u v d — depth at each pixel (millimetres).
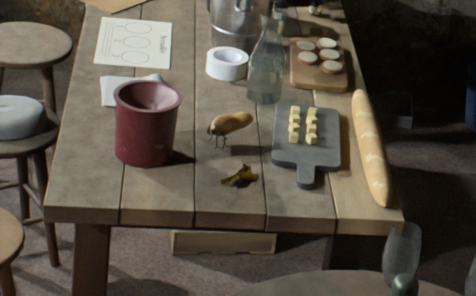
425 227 3875
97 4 3248
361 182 2624
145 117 2441
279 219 2440
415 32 4649
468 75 4525
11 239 2669
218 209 2415
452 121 4640
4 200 3572
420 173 4205
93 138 2585
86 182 2417
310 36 3283
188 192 2454
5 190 3622
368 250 3687
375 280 2031
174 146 2618
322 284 1991
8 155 3013
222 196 2464
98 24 3138
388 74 4716
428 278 3605
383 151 2678
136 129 2455
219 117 2640
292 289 1962
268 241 3538
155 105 2535
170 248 3501
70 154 2506
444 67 4752
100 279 2544
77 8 4326
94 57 2953
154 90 2553
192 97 2851
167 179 2485
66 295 3210
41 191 3199
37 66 3506
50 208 2321
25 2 4279
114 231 3529
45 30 3705
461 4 4630
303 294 1954
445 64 4751
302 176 2566
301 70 3066
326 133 2770
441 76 4775
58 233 3467
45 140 3097
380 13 4576
